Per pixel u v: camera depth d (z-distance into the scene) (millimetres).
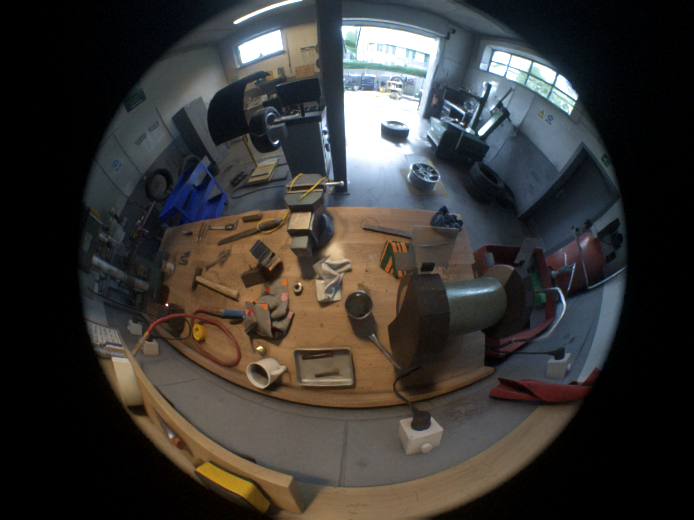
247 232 569
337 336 435
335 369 390
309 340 428
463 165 2249
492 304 242
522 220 1779
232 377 305
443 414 209
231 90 573
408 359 218
